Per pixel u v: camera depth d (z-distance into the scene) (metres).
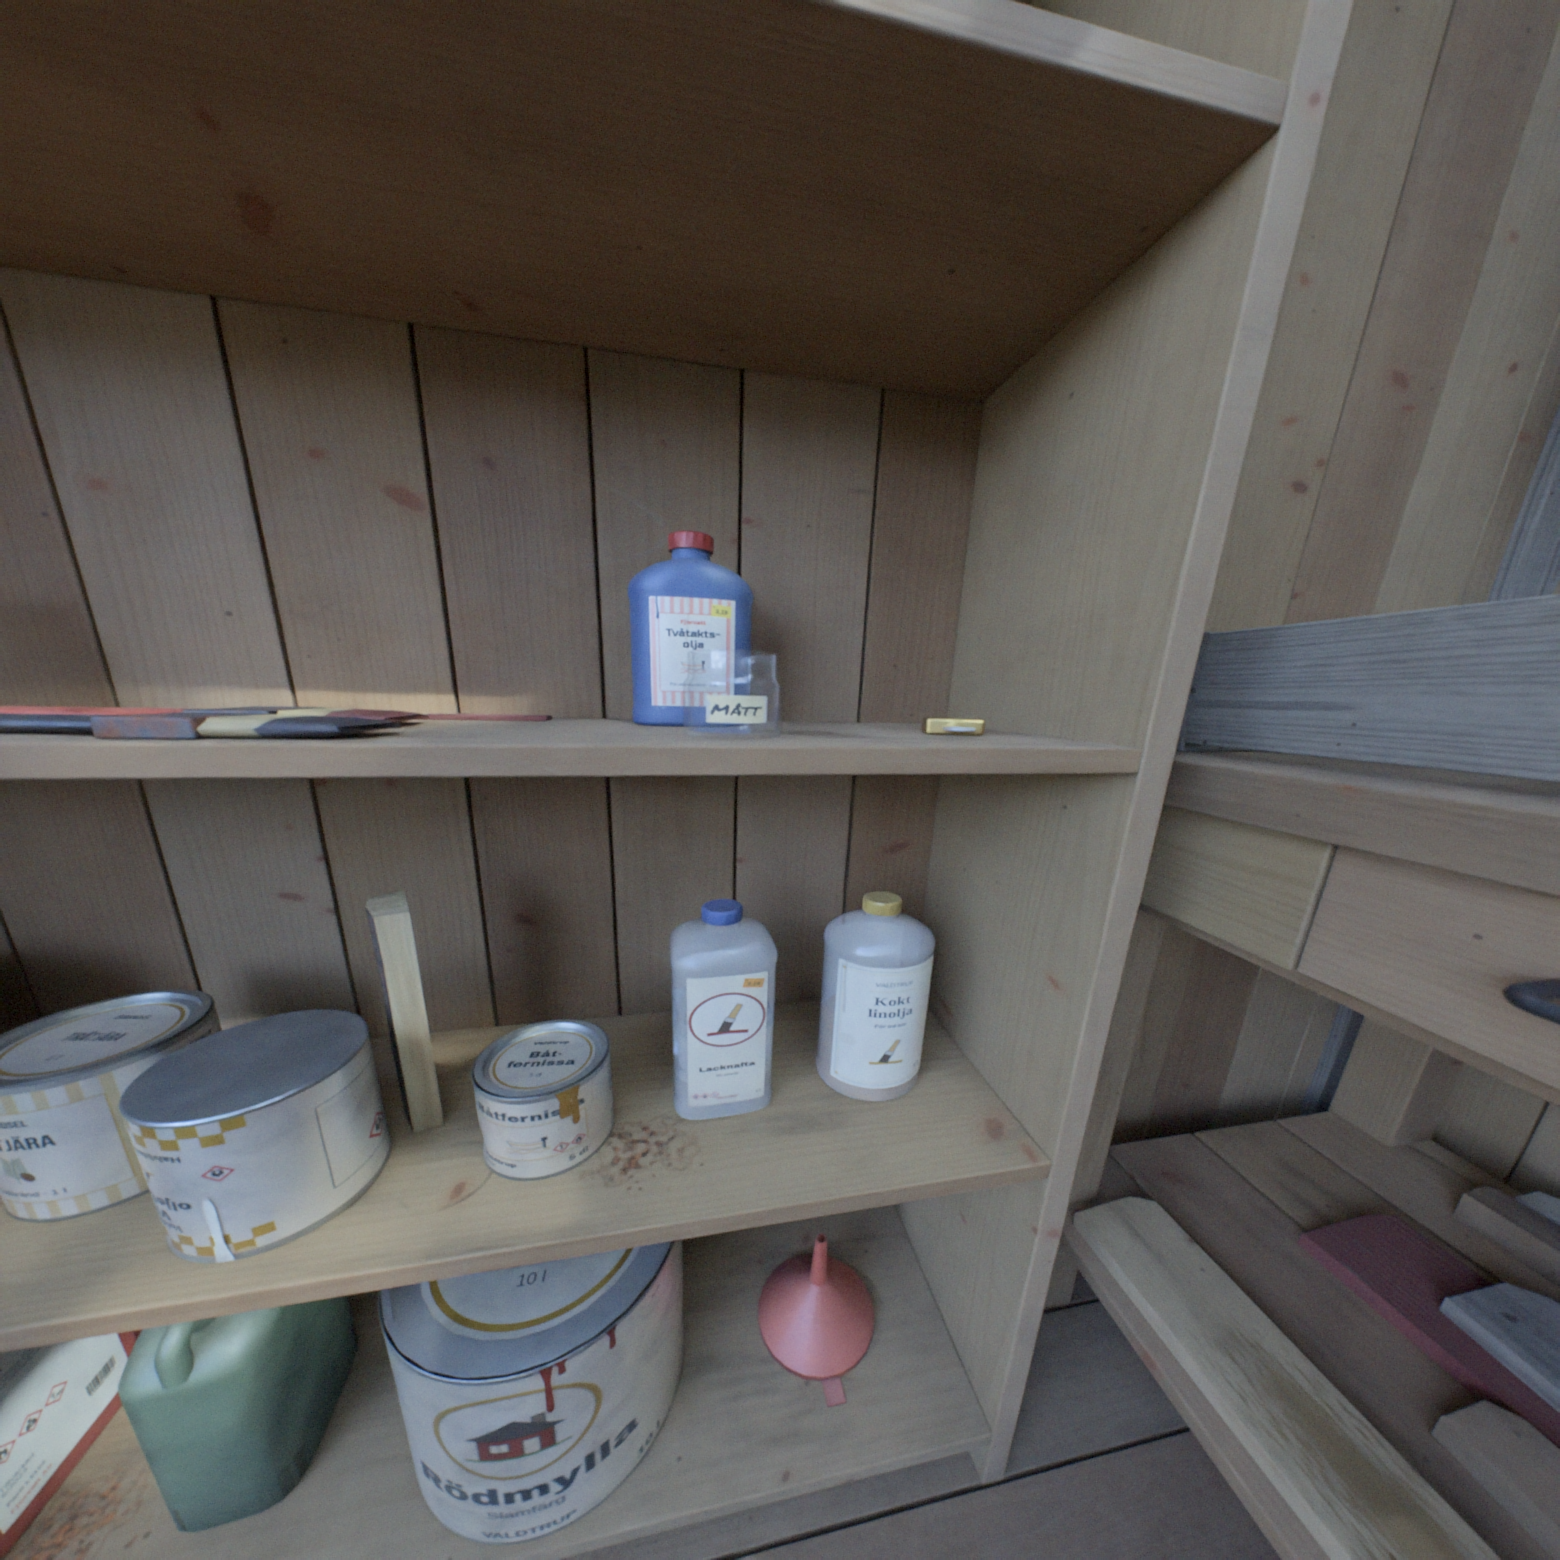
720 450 0.458
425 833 0.497
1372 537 0.600
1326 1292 0.534
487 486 0.434
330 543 0.425
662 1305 0.462
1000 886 0.471
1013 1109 0.459
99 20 0.218
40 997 0.474
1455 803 0.264
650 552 0.469
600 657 0.490
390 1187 0.378
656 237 0.315
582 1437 0.418
